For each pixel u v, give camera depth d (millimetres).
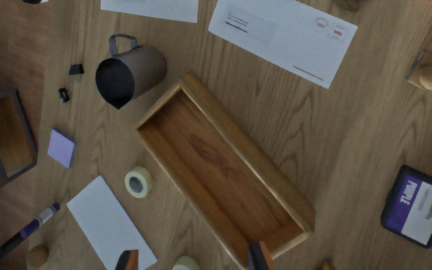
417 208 420
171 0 558
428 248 419
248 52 512
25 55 1815
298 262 507
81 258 703
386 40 433
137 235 631
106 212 659
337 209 477
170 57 570
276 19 489
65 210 710
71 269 719
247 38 510
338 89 463
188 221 583
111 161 645
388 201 436
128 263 143
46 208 735
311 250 497
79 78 661
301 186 496
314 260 497
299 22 476
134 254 150
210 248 570
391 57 433
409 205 423
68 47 666
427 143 424
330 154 475
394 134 438
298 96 487
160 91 584
